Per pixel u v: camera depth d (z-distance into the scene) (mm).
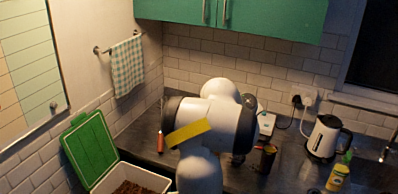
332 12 1176
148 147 1333
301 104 1460
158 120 1549
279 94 1489
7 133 768
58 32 897
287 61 1380
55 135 985
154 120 1547
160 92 1772
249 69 1493
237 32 1420
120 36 1246
